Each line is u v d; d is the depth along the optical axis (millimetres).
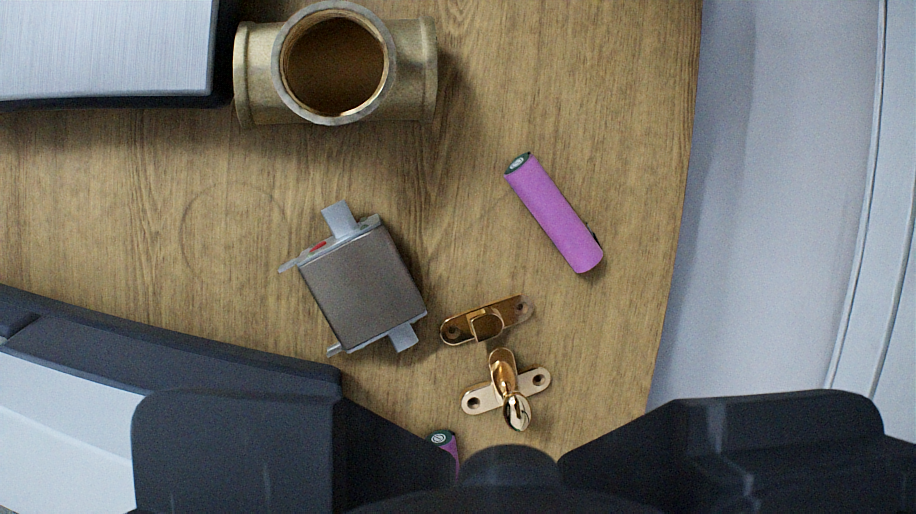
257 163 295
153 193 291
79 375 220
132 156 286
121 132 283
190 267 301
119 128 282
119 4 229
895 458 50
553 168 315
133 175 288
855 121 253
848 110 258
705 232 398
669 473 69
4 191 278
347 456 75
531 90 306
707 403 65
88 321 273
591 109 311
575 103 310
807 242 291
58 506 179
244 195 297
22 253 286
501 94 304
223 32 249
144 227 294
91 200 287
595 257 308
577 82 308
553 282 326
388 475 89
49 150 279
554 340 333
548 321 330
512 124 308
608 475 93
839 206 266
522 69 303
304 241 306
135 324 287
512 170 298
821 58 278
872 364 185
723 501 53
